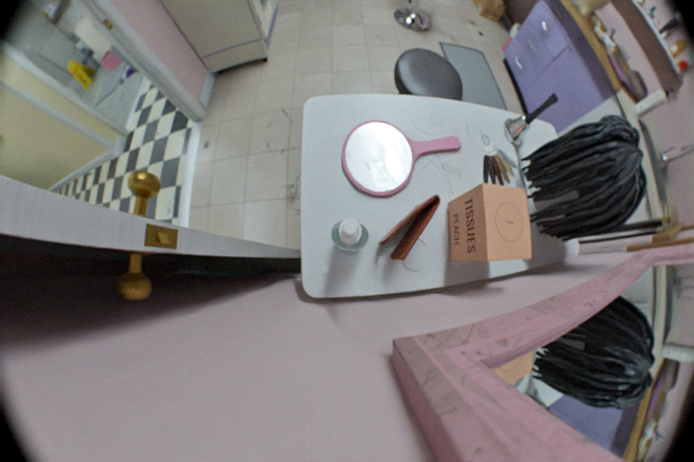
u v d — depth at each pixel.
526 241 0.261
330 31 1.389
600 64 0.457
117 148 1.186
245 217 1.158
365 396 0.107
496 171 0.405
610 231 0.200
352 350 0.177
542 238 0.386
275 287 0.628
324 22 1.412
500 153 0.411
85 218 0.086
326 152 0.414
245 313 0.302
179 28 0.810
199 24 0.841
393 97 0.435
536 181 0.344
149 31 0.588
